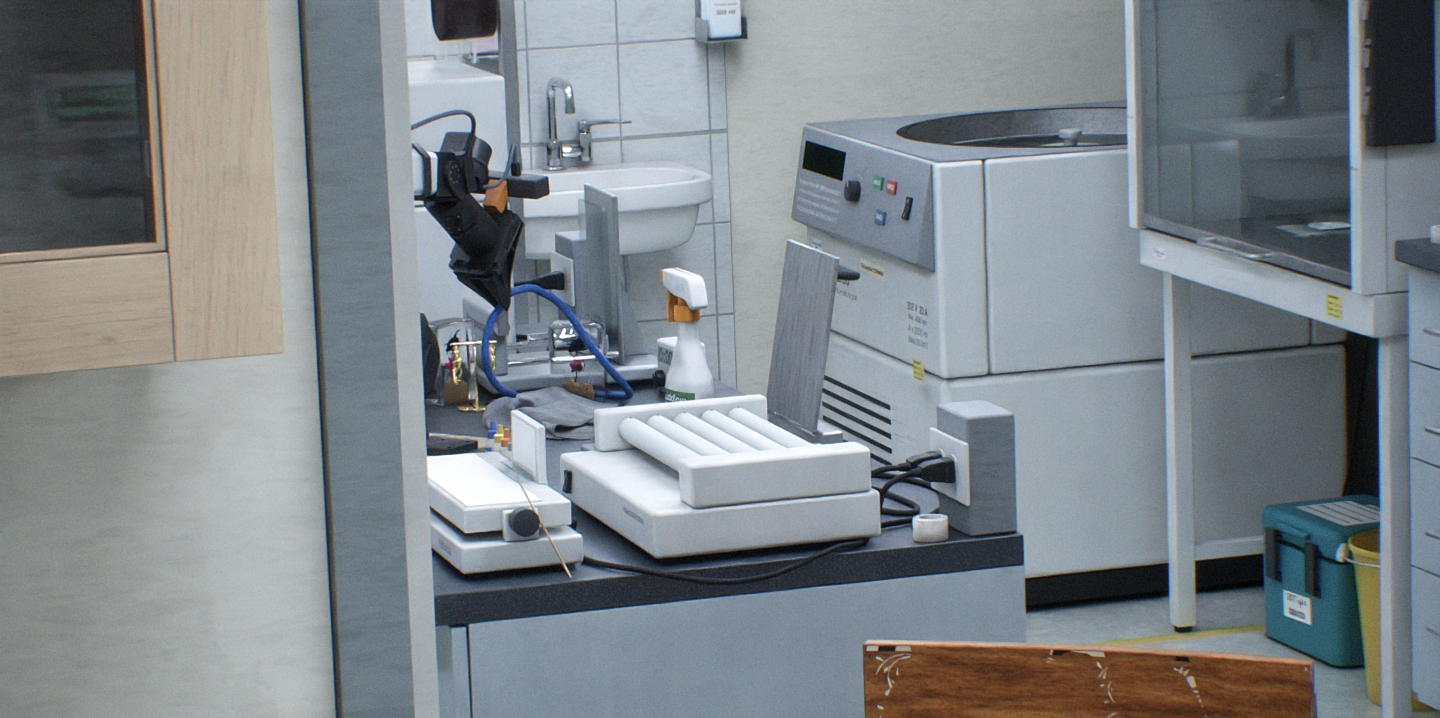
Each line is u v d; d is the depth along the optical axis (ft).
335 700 7.980
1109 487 27.164
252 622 7.894
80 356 6.653
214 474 7.830
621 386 18.422
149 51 6.626
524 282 20.672
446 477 15.669
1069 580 27.213
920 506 16.099
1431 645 22.882
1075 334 26.933
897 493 16.366
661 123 29.102
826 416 29.034
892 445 27.742
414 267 8.514
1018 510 26.996
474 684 14.963
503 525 15.098
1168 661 13.482
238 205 6.692
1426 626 22.921
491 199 17.955
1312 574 25.417
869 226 27.488
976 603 15.500
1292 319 27.378
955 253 26.603
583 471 16.062
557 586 15.002
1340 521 25.548
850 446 15.417
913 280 27.068
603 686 15.110
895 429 27.657
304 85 7.768
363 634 7.922
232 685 7.901
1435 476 22.663
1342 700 24.624
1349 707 24.456
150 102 6.639
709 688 15.234
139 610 7.825
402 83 8.450
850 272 16.952
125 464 7.777
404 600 7.936
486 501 15.188
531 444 15.563
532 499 15.207
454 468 15.848
